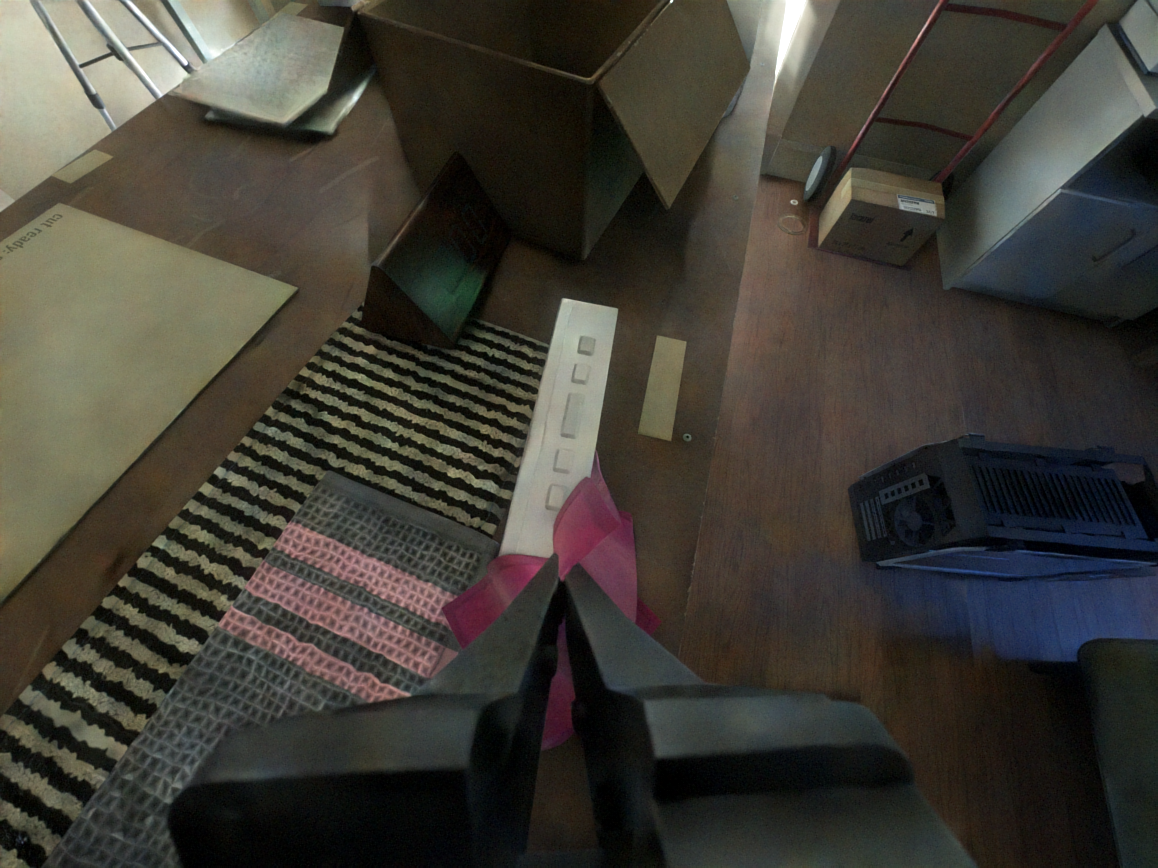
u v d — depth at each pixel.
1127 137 1.318
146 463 0.260
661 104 0.273
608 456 0.276
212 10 1.599
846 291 1.532
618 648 0.074
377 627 0.214
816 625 1.030
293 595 0.218
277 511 0.246
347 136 0.414
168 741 0.188
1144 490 0.844
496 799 0.053
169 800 0.181
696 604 1.039
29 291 0.311
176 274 0.325
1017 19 1.143
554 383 0.215
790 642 1.011
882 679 0.985
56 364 0.285
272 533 0.241
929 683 0.986
